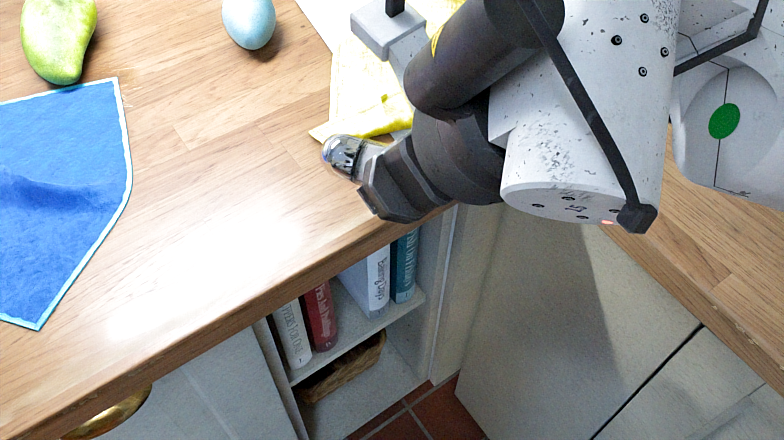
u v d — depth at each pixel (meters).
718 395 0.626
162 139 0.619
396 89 0.661
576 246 0.714
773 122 0.272
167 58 0.690
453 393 1.397
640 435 0.792
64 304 0.511
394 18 0.385
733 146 0.289
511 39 0.225
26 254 0.536
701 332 0.602
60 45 0.639
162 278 0.526
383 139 0.623
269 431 0.867
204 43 0.705
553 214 0.281
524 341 0.954
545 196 0.251
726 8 0.267
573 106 0.238
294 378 0.878
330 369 1.246
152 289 0.520
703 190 0.591
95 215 0.561
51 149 0.606
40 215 0.559
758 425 0.605
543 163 0.239
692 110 0.319
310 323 0.823
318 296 0.766
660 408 0.725
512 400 1.114
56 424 0.471
